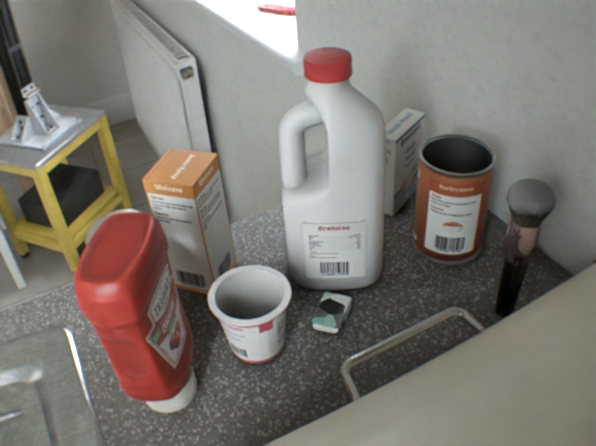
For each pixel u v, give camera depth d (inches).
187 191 18.77
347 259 20.33
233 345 18.65
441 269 21.96
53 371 19.06
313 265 20.62
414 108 27.39
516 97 20.82
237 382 18.50
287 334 20.00
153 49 62.62
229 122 56.59
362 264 20.54
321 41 33.43
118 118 110.82
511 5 19.19
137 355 14.96
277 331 18.23
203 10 47.27
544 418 9.18
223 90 54.70
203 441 16.77
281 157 19.23
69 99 104.19
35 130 69.85
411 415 10.43
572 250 20.80
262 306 19.89
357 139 17.36
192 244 20.33
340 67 16.57
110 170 79.70
